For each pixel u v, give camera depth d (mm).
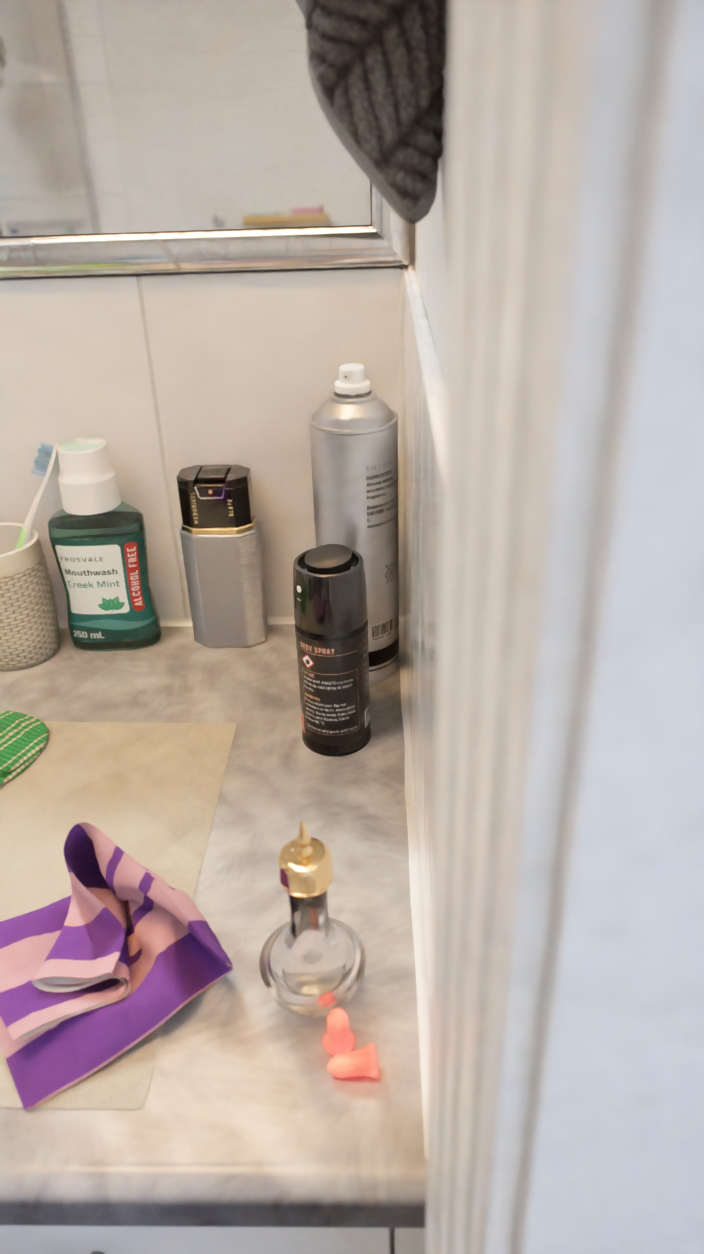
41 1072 443
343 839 585
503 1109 197
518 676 145
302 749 667
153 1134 422
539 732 146
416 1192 401
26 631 757
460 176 143
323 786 631
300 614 610
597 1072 182
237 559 749
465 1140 228
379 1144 415
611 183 106
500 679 154
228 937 520
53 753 670
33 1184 408
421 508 452
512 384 131
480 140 133
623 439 116
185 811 612
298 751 666
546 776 150
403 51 357
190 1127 425
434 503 349
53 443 750
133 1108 433
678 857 152
